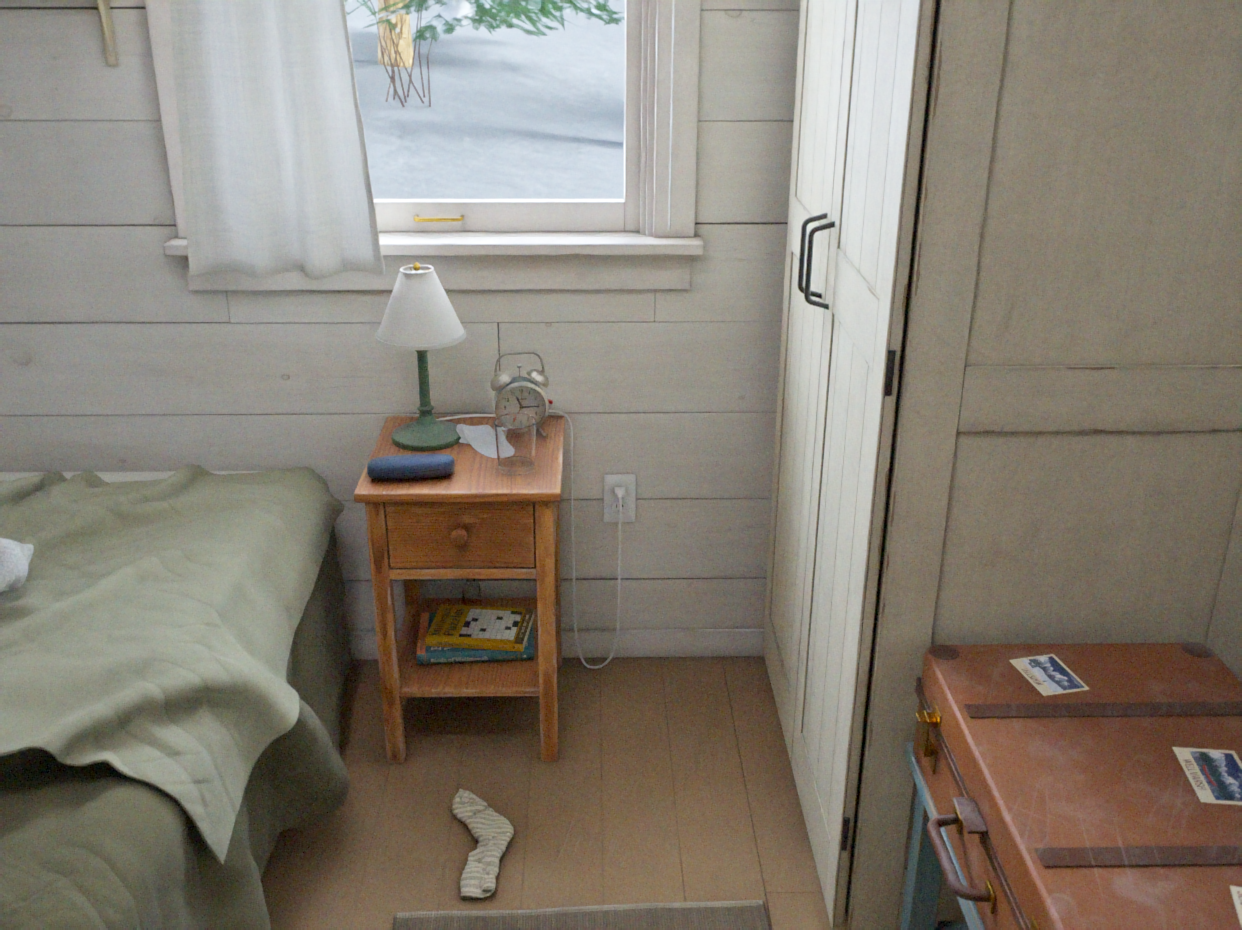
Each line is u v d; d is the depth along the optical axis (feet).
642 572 8.811
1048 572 5.394
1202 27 4.496
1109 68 4.547
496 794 7.595
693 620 8.975
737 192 7.741
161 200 7.687
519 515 7.196
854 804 5.889
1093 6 4.460
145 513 6.969
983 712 4.854
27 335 8.016
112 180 7.631
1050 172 4.696
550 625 7.490
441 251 7.631
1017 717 4.833
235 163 7.164
